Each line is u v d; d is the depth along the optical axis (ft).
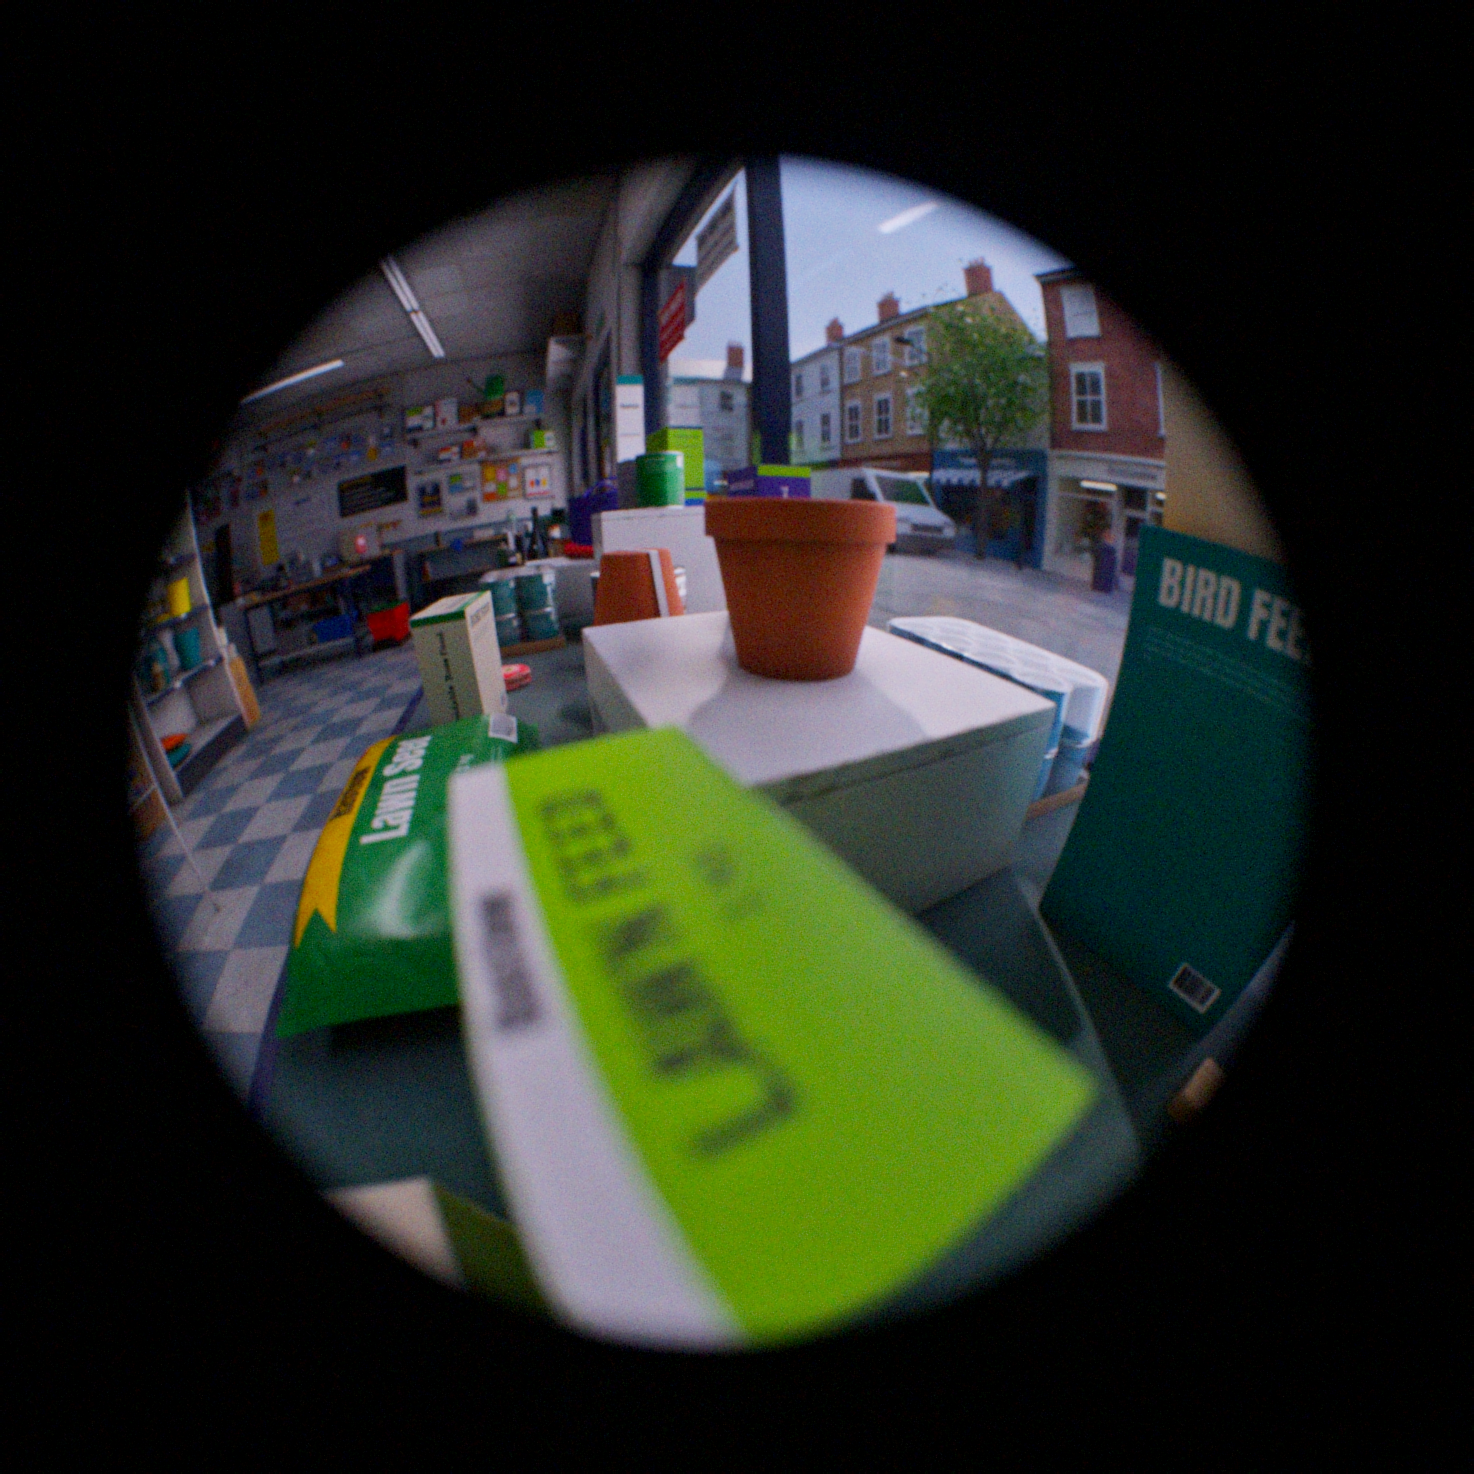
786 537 0.853
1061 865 0.932
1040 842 1.231
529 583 2.869
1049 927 0.949
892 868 0.910
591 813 0.333
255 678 11.440
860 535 0.860
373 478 14.892
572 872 0.278
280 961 2.778
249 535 13.171
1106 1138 0.480
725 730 0.838
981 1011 0.183
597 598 1.841
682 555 3.046
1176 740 0.642
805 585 0.920
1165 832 0.683
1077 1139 0.501
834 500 0.818
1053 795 1.396
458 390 14.649
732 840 0.306
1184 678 0.606
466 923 0.237
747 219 2.617
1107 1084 0.573
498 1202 0.479
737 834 0.311
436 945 0.701
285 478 12.970
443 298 8.612
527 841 0.304
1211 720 0.567
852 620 0.996
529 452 16.656
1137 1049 0.613
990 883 1.106
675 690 1.016
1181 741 0.632
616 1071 0.168
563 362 12.372
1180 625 0.590
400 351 11.274
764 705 0.935
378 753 1.156
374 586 15.464
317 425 12.204
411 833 0.854
